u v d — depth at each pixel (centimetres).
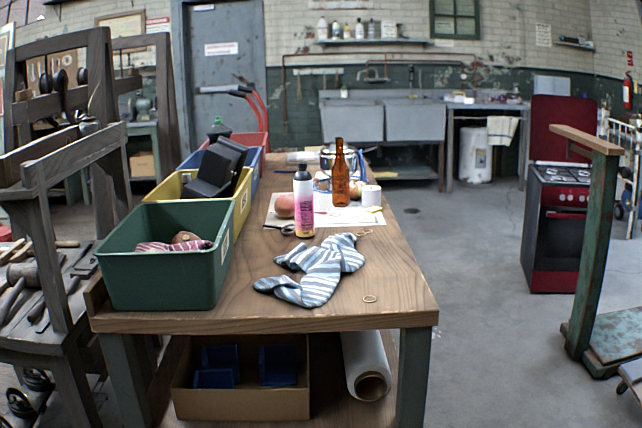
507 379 211.3
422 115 473.0
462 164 518.8
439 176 494.9
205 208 134.0
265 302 108.8
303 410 119.8
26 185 96.2
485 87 526.9
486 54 516.0
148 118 485.5
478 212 437.1
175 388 117.6
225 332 103.6
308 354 136.2
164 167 282.4
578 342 209.6
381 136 479.9
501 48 513.8
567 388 197.9
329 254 122.8
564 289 280.4
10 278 129.6
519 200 467.4
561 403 188.8
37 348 106.3
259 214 167.1
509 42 511.6
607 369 195.7
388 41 511.6
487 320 262.7
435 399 203.4
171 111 293.4
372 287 114.0
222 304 108.3
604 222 191.8
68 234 416.4
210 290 103.7
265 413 119.9
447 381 214.8
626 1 393.2
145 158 501.3
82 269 142.6
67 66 507.0
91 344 199.6
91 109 182.7
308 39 510.3
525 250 309.8
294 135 540.7
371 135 479.2
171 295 103.5
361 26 497.6
